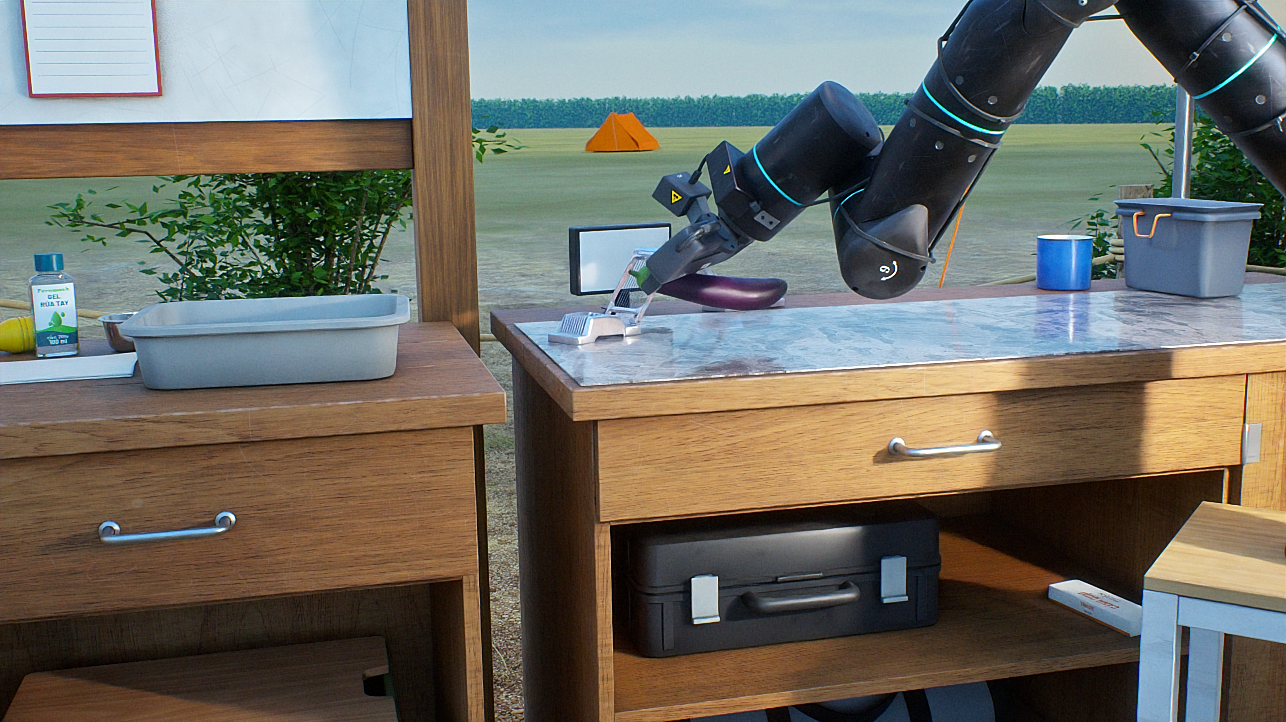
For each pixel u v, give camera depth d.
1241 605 1.322
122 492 1.384
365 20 1.879
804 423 1.542
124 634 1.914
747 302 1.748
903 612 1.792
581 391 1.438
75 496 1.374
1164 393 1.654
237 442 1.405
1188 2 1.316
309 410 1.387
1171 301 2.007
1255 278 2.292
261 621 1.959
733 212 1.592
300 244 4.124
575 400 1.438
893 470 1.579
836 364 1.539
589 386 1.451
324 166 1.912
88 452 1.341
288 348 1.477
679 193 1.652
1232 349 1.631
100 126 1.831
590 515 1.539
